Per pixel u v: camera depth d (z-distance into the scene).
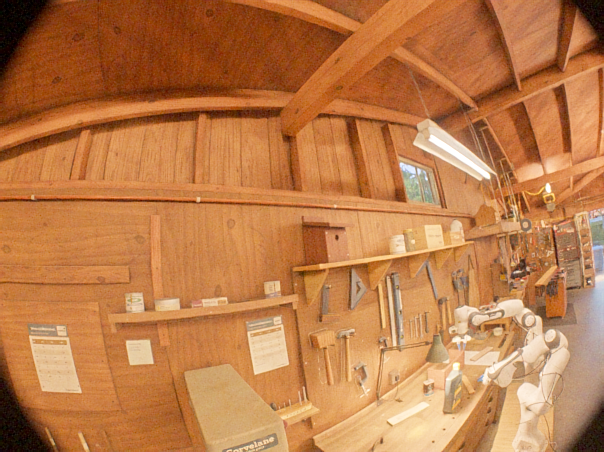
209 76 1.022
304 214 1.355
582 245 3.608
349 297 1.384
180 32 0.675
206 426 0.438
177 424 0.721
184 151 1.117
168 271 0.893
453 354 1.590
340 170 1.738
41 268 0.546
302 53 1.086
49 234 0.602
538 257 4.677
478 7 0.790
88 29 0.415
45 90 0.495
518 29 0.936
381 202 1.788
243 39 0.858
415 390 1.386
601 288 2.854
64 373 0.501
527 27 0.891
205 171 1.167
